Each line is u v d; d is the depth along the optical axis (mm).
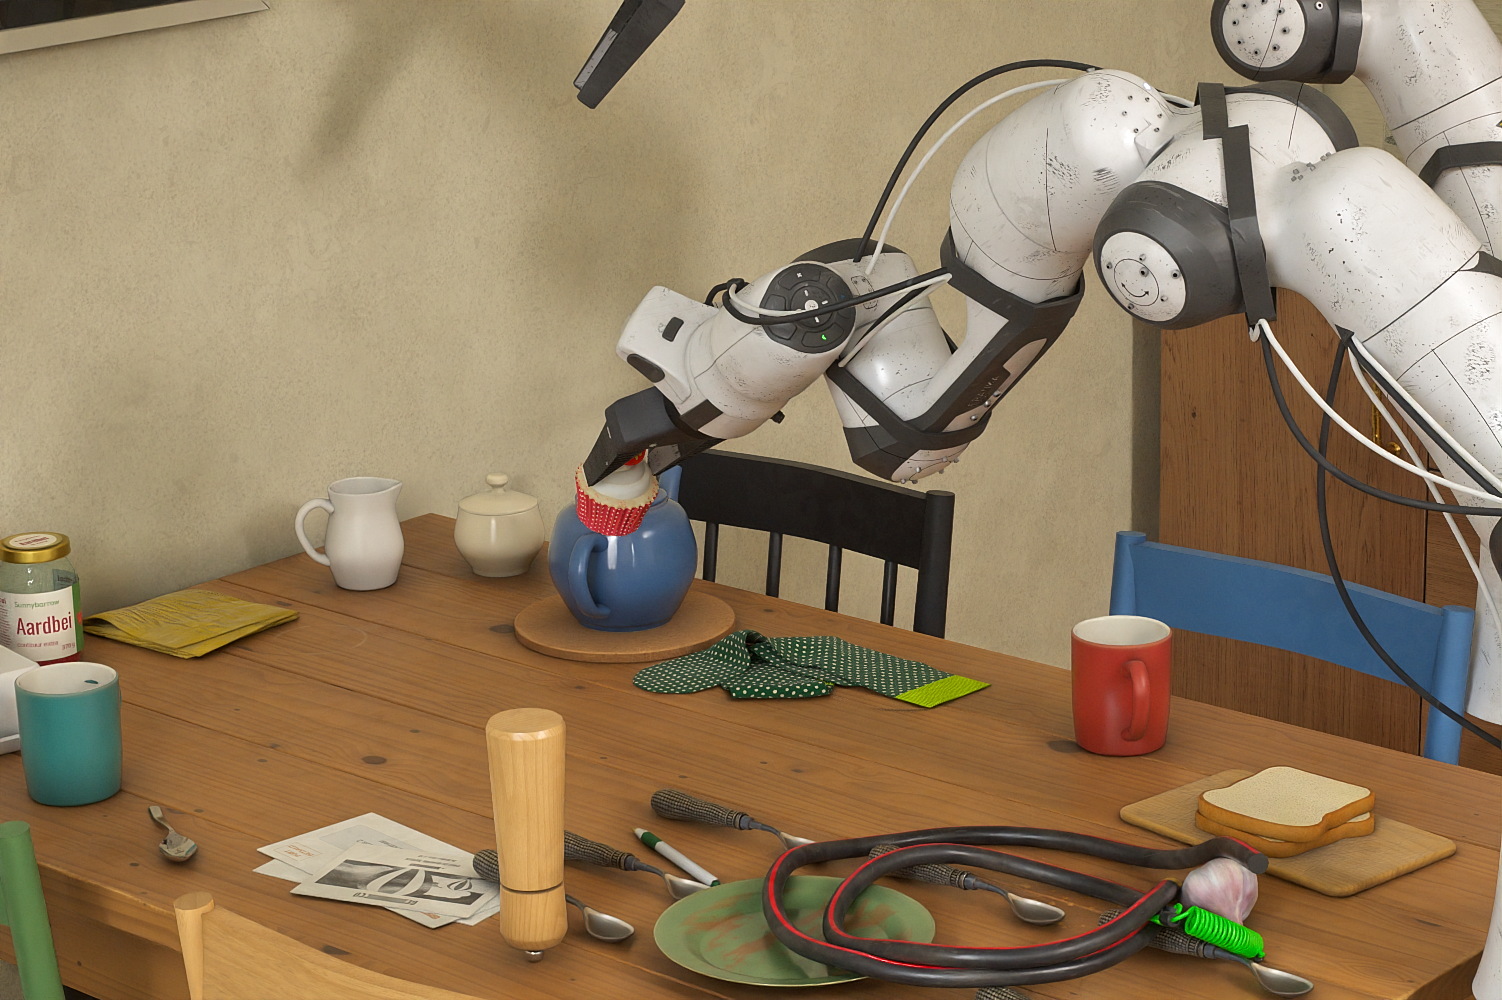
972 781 2941
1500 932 2488
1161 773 2949
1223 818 2780
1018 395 4458
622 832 2851
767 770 2976
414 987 2360
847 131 4133
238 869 2796
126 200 3378
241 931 2455
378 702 3159
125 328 3402
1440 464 2409
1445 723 3048
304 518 3450
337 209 3575
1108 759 2983
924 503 3410
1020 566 4521
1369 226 2369
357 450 3649
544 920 2585
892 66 4173
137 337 3415
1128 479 4664
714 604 3369
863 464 2768
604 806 2906
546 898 2582
